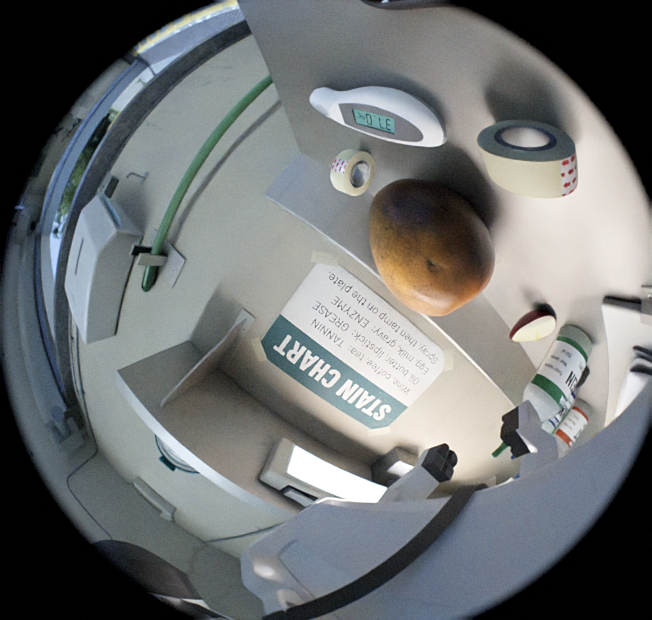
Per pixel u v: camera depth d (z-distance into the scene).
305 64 0.078
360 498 0.236
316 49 0.057
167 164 0.304
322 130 0.181
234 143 0.296
